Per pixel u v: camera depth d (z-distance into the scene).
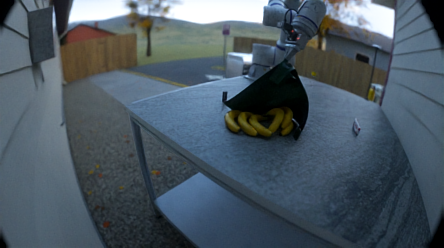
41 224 0.217
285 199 0.354
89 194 1.266
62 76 4.949
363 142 0.588
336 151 0.525
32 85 0.488
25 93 0.370
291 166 0.456
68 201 0.595
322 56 5.393
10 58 0.221
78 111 2.923
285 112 0.640
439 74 0.322
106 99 3.544
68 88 4.805
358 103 1.176
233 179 0.412
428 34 0.372
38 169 0.358
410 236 0.180
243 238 0.888
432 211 0.232
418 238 0.162
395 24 0.971
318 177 0.414
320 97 1.136
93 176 1.481
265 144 0.551
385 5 1.269
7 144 0.186
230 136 0.584
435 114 0.362
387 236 0.210
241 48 7.637
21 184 0.198
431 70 0.393
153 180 1.568
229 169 0.441
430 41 0.363
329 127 0.694
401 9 0.733
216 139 0.563
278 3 0.635
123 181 1.500
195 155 0.487
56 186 0.502
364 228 0.249
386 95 1.309
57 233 0.272
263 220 1.002
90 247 0.497
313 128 0.673
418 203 0.252
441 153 0.278
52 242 0.218
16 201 0.151
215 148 0.520
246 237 0.894
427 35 0.386
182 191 1.197
